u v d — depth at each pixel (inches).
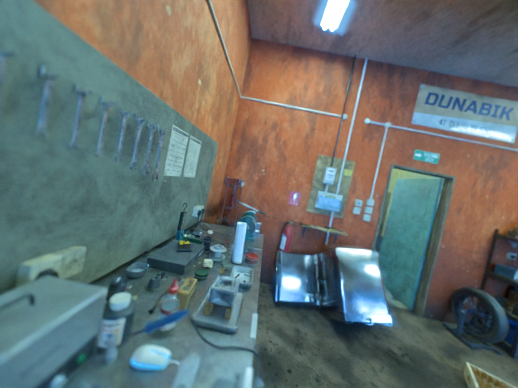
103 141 24.60
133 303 22.57
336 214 103.45
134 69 30.56
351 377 60.61
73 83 20.85
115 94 26.22
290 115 103.25
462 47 83.25
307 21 85.88
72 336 16.26
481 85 100.10
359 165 103.00
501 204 101.54
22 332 13.35
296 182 104.18
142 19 30.11
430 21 74.85
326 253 92.86
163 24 34.91
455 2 66.58
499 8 65.71
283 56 102.46
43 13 17.28
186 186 55.13
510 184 101.12
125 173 30.98
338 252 83.80
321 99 102.56
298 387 54.30
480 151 101.06
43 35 17.59
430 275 103.16
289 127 103.44
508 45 78.17
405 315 102.54
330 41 94.47
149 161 36.36
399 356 73.22
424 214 112.16
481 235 102.28
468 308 103.57
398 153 102.25
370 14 76.89
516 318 87.10
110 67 24.70
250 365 22.01
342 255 83.52
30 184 18.92
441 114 100.98
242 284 36.91
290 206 104.64
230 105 88.58
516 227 101.66
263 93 103.31
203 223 75.78
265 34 98.41
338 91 102.19
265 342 67.25
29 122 17.88
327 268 89.94
